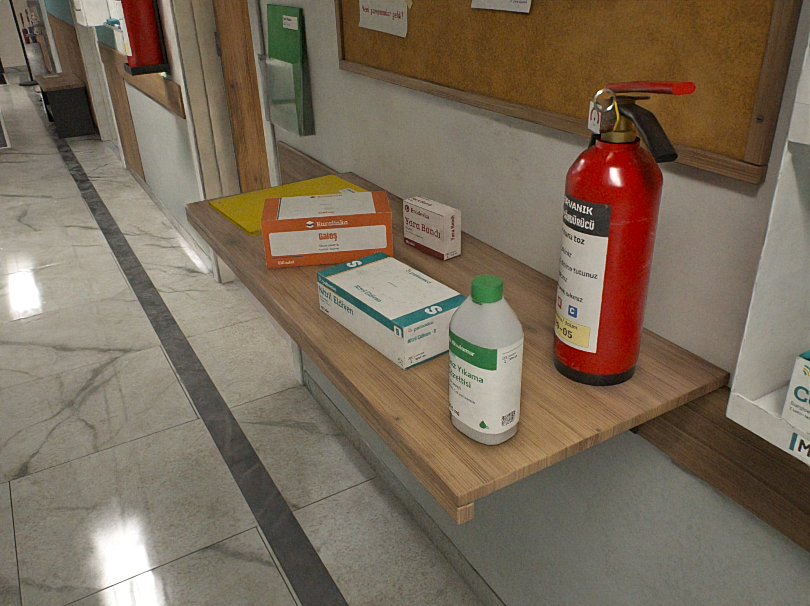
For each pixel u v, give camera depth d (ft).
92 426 7.934
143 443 7.624
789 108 2.406
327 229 3.957
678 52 2.700
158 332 9.849
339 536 6.317
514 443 2.551
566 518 4.266
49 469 7.293
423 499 6.175
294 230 3.939
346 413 7.422
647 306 3.228
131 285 11.284
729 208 2.715
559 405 2.749
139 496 6.880
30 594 5.867
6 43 32.677
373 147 5.255
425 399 2.818
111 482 7.078
